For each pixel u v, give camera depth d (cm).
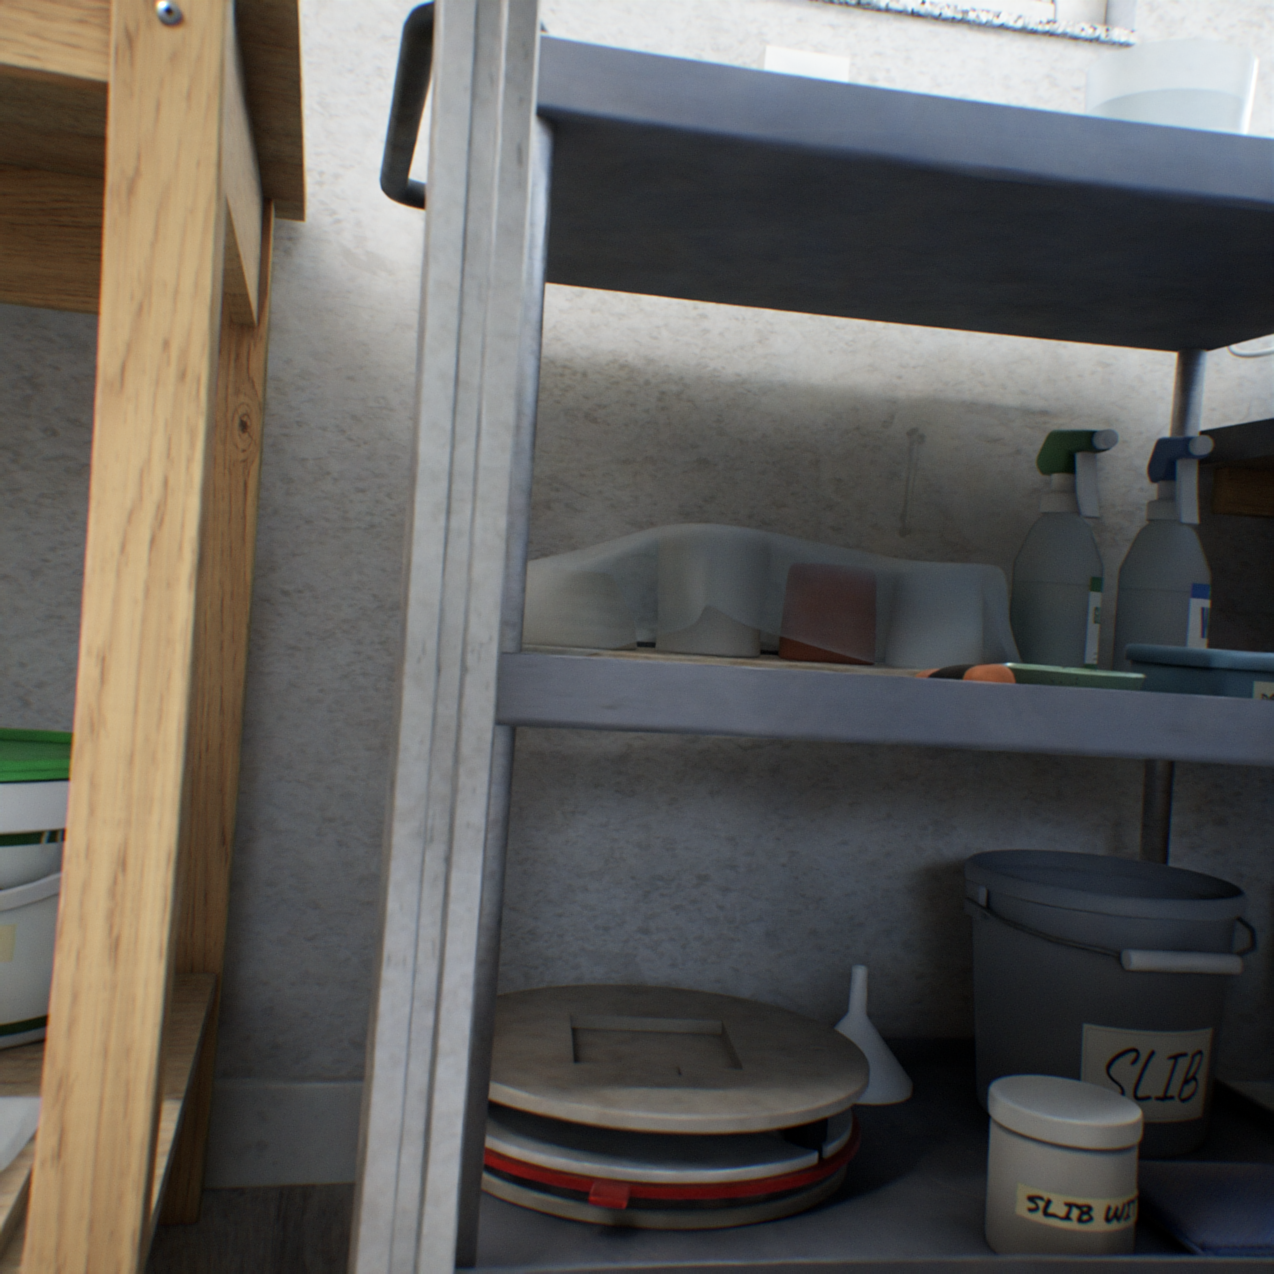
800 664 115.5
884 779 147.5
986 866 135.4
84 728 65.8
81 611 131.0
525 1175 99.2
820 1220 101.7
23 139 115.2
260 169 117.1
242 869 134.4
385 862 64.6
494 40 64.8
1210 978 120.3
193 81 66.2
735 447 143.4
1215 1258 96.1
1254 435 143.5
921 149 90.1
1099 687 96.7
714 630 118.4
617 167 94.4
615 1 140.0
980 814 149.8
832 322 145.3
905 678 90.7
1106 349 151.6
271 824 134.8
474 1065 86.3
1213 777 155.3
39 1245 66.0
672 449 142.1
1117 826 153.1
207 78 66.4
